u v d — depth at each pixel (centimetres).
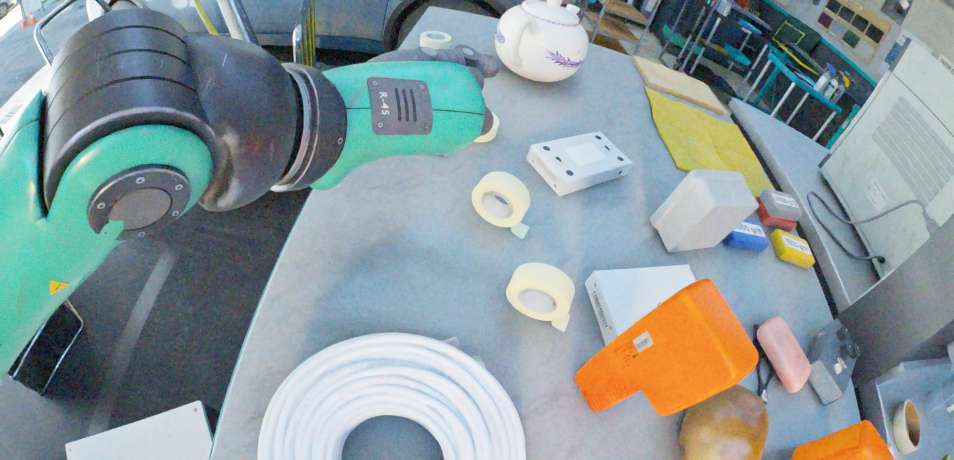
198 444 59.7
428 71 21.7
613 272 35.4
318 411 19.7
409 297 32.0
